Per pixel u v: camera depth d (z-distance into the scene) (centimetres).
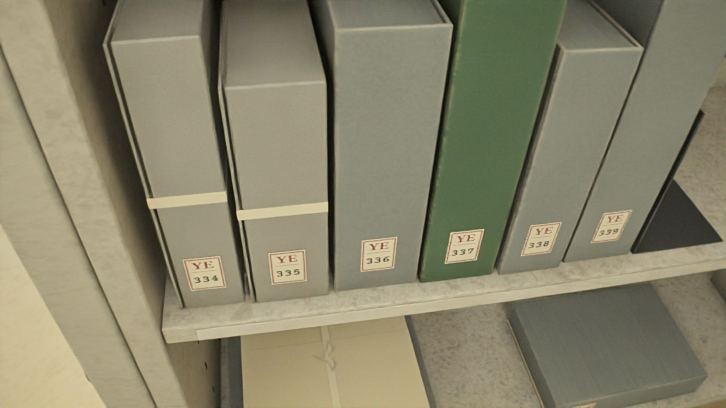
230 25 41.6
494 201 46.6
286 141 38.9
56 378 174.3
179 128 37.0
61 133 33.0
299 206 43.1
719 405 110.0
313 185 42.0
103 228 38.6
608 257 55.3
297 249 46.4
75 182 35.6
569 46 38.5
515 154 43.4
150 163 38.5
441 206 45.9
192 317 48.9
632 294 91.1
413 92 38.3
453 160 42.8
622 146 45.2
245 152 38.9
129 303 44.3
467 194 45.5
